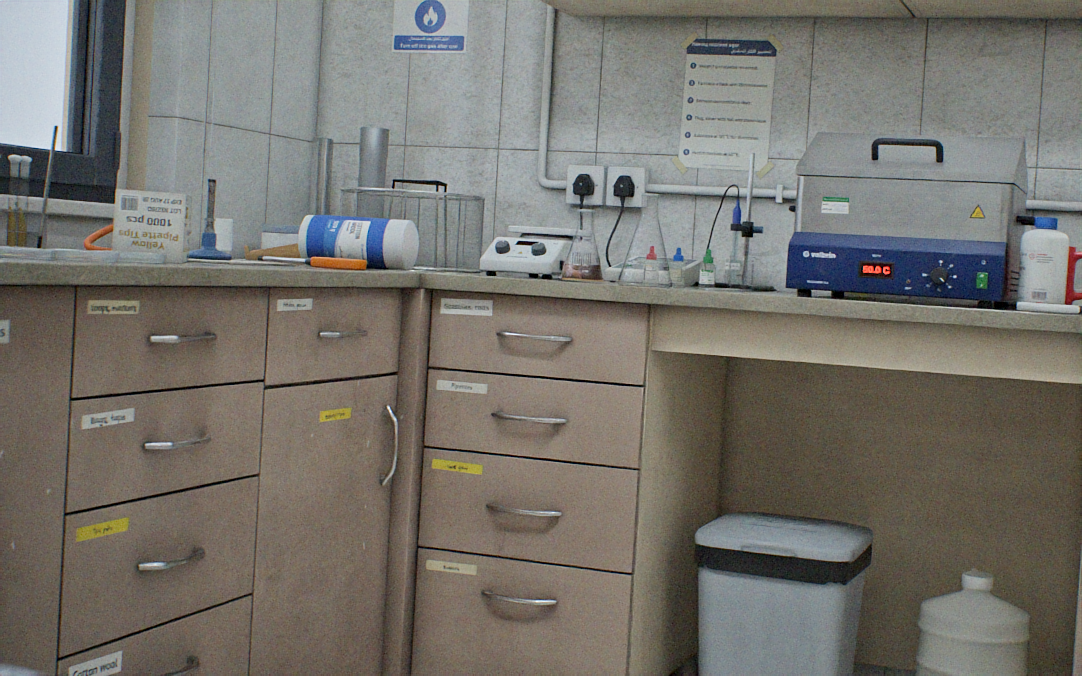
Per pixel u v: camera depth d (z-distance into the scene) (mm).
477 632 2839
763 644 2794
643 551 2793
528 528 2804
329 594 2649
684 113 3347
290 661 2539
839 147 2803
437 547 2865
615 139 3401
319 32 3634
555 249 2981
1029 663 3080
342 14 3623
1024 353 2542
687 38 3343
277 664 2500
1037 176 3105
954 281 2601
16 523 1887
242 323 2335
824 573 2740
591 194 3372
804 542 2766
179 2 3123
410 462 2839
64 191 2985
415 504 2865
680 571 3037
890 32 3200
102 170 3057
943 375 3132
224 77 3275
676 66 3354
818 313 2594
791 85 3270
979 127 3142
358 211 3188
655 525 2853
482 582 2835
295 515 2522
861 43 3220
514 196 3482
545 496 2792
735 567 2794
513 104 3481
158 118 3142
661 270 3072
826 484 3213
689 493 3062
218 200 3284
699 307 2725
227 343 2300
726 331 2709
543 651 2796
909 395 3155
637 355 2732
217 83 3252
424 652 2875
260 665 2450
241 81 3337
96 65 3034
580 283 2735
